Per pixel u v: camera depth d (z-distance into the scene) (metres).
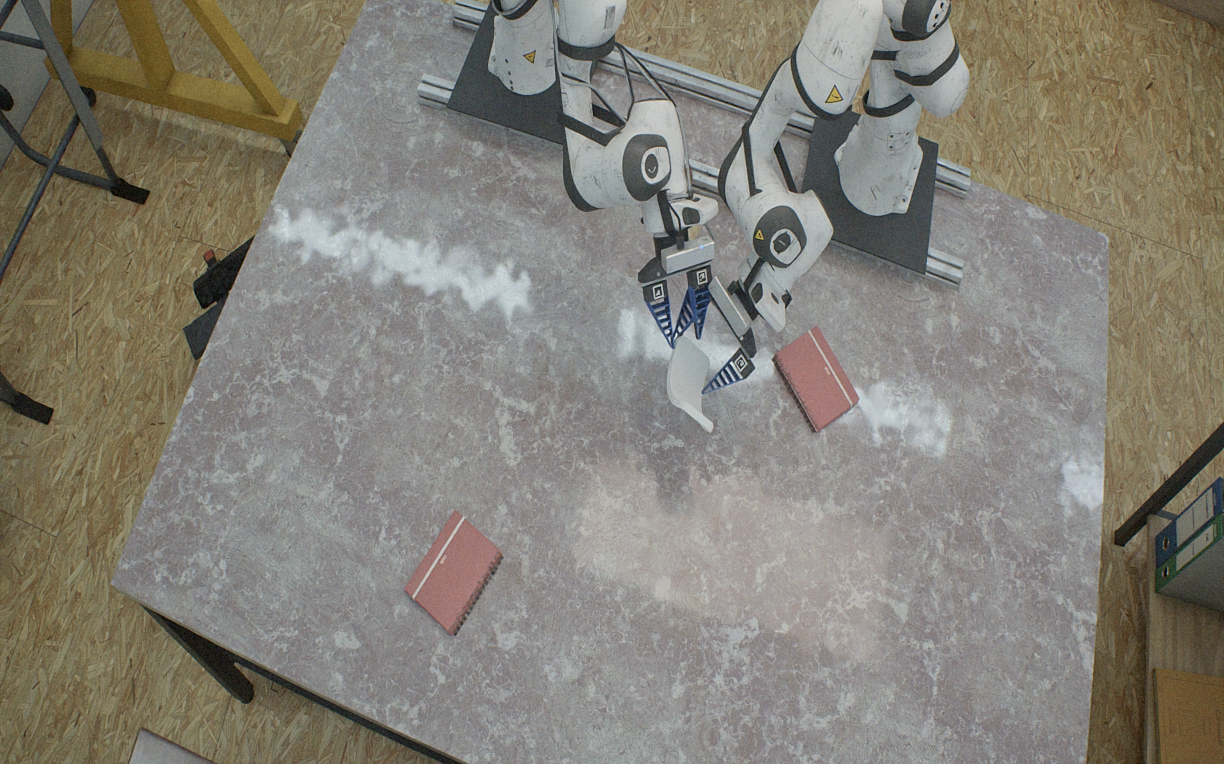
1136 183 3.069
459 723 1.634
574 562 1.751
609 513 1.788
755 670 1.679
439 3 2.276
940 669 1.679
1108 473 2.648
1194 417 2.724
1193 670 2.230
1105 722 2.367
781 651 1.692
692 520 1.786
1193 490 2.630
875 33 1.408
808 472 1.826
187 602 1.699
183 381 2.709
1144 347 2.816
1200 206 3.042
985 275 2.008
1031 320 1.967
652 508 1.793
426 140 2.112
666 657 1.686
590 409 1.868
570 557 1.754
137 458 2.612
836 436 1.855
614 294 1.968
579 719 1.641
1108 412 2.726
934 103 1.691
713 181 2.032
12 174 2.999
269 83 2.787
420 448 1.830
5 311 2.791
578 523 1.780
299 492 1.790
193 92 2.865
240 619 1.691
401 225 2.024
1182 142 3.152
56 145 3.046
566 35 1.518
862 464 1.834
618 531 1.775
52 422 2.648
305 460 1.815
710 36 3.249
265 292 1.957
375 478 1.805
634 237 2.022
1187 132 3.172
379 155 2.095
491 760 1.611
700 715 1.647
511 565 1.746
